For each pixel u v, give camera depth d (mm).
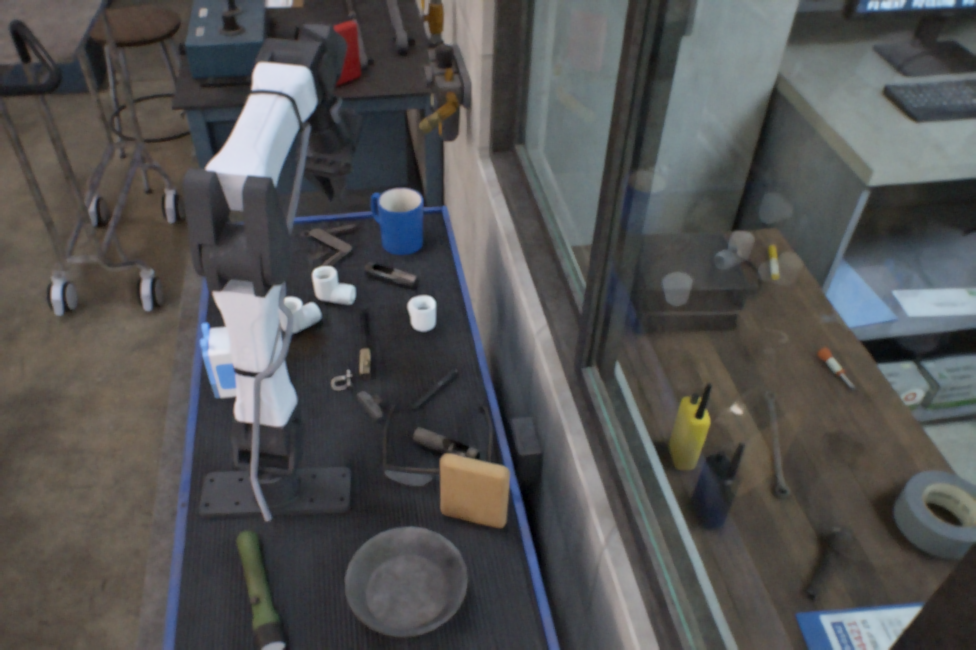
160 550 1124
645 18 854
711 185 2231
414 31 2446
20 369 2650
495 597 1019
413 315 1334
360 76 2228
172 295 2930
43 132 3719
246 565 1017
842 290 2239
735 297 1470
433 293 1437
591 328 1160
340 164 1119
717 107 2063
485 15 1546
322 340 1345
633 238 956
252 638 973
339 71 1058
